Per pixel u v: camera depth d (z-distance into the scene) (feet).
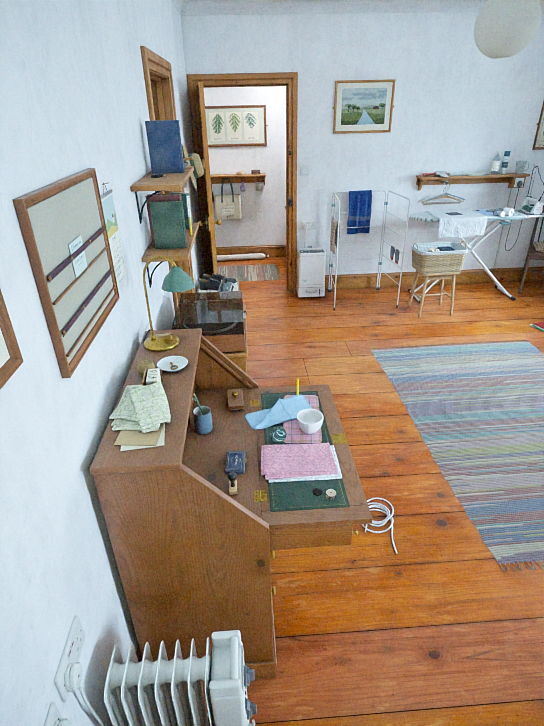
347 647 5.843
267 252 20.778
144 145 7.141
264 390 6.522
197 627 5.010
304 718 5.177
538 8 8.036
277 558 7.011
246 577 4.663
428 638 5.921
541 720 5.114
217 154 18.779
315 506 4.620
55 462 3.393
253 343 13.368
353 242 16.392
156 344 5.683
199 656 5.275
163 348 5.630
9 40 3.007
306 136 14.654
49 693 3.123
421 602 6.349
